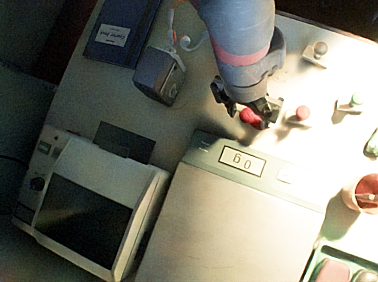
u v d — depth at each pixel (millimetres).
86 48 759
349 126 645
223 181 606
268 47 443
